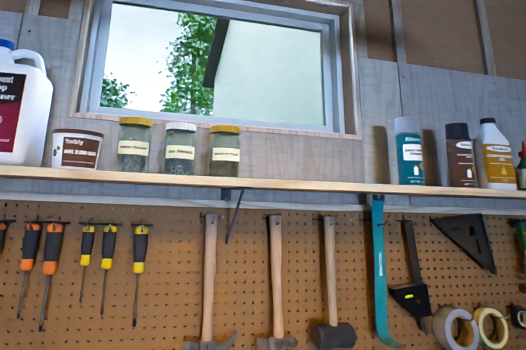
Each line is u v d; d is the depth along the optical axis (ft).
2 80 2.585
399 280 3.526
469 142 3.577
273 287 3.118
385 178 3.844
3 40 2.830
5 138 2.497
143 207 3.154
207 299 2.964
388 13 4.463
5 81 2.588
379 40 4.331
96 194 3.165
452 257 3.717
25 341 2.729
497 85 4.520
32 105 2.618
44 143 3.166
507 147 3.635
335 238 3.480
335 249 3.454
